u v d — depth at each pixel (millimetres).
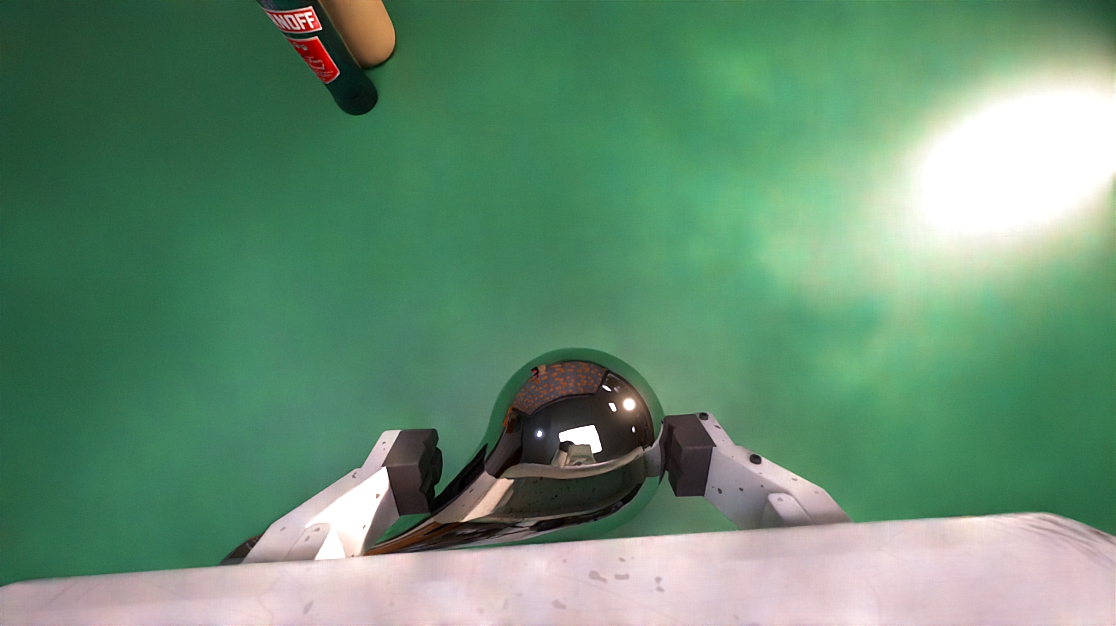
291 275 317
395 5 387
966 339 266
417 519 103
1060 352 259
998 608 51
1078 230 280
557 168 325
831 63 332
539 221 313
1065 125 301
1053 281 272
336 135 351
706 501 252
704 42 347
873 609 51
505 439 89
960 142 304
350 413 284
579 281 297
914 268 281
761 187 307
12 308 328
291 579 58
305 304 309
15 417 302
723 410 266
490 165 330
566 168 324
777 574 56
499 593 55
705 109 329
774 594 53
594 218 310
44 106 386
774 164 311
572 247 305
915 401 258
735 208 304
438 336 294
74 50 403
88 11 417
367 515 90
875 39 335
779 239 294
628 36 355
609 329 286
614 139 328
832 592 54
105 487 283
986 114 309
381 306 304
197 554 266
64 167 364
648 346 281
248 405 291
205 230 334
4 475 291
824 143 312
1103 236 277
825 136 314
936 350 265
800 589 54
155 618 53
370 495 90
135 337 313
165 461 285
